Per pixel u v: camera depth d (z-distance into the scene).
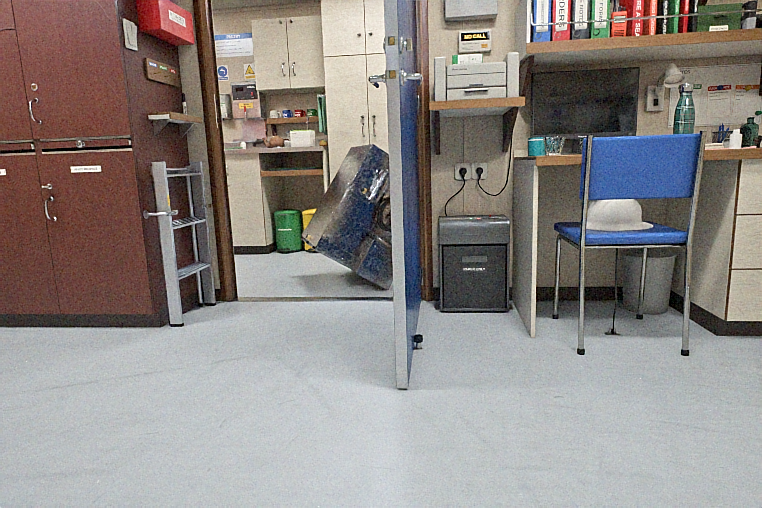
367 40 3.942
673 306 2.438
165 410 1.586
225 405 1.605
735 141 1.862
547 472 1.206
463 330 2.230
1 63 2.225
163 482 1.221
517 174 2.413
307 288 3.092
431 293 2.707
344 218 2.948
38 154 2.284
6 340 2.317
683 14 2.017
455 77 2.125
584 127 2.325
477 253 2.419
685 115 1.869
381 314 2.509
